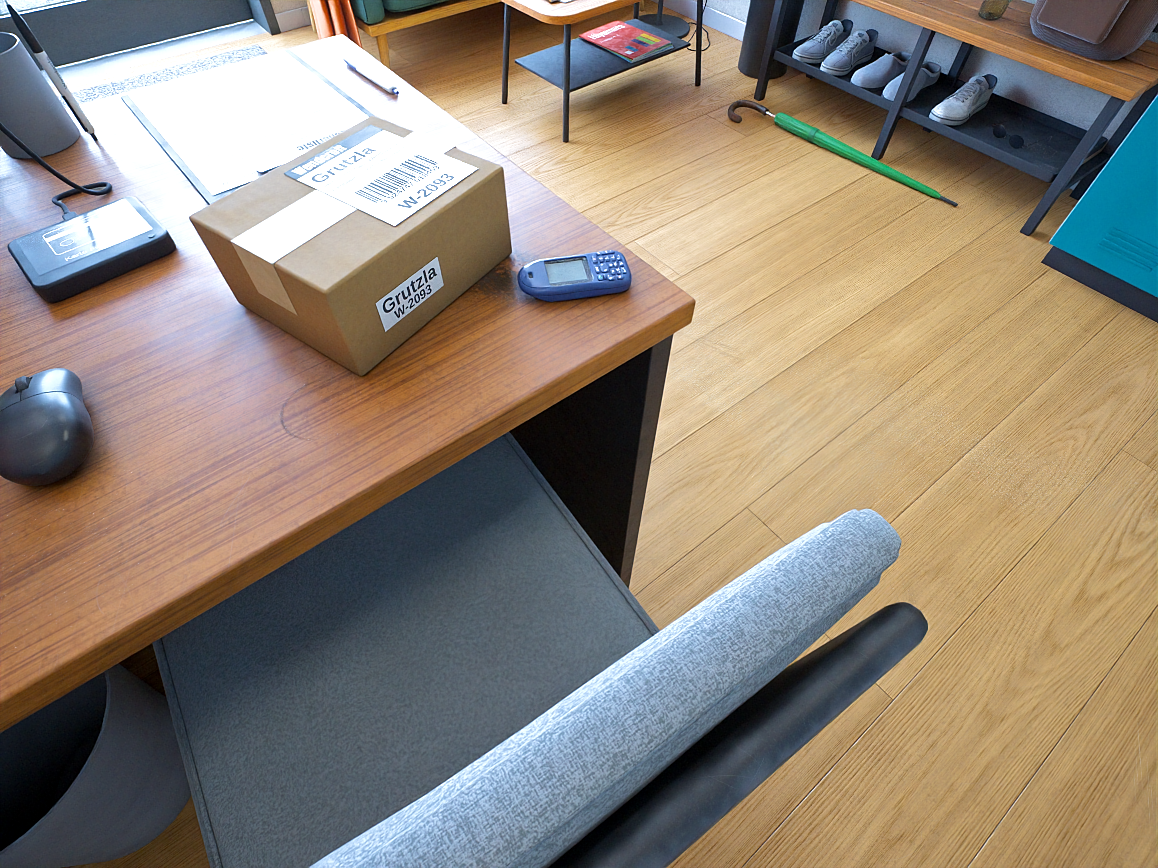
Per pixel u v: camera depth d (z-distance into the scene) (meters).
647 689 0.205
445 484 0.763
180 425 0.467
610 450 0.813
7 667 0.360
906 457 1.349
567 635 0.645
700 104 2.318
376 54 2.568
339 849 0.208
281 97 0.776
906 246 1.801
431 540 0.722
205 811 0.562
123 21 2.496
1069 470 1.331
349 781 0.565
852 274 1.723
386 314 0.483
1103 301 1.660
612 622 0.661
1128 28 1.505
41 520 0.418
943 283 1.702
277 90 0.787
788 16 2.265
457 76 2.451
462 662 0.631
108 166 0.684
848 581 0.231
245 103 0.766
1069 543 1.226
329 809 0.553
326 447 0.455
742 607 0.222
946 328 1.594
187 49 2.590
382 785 0.563
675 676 0.208
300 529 0.416
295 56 0.848
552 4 1.857
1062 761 0.992
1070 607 1.147
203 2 2.614
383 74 0.823
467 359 0.509
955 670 1.077
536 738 0.200
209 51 2.579
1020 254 1.780
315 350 0.515
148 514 0.421
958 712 1.036
